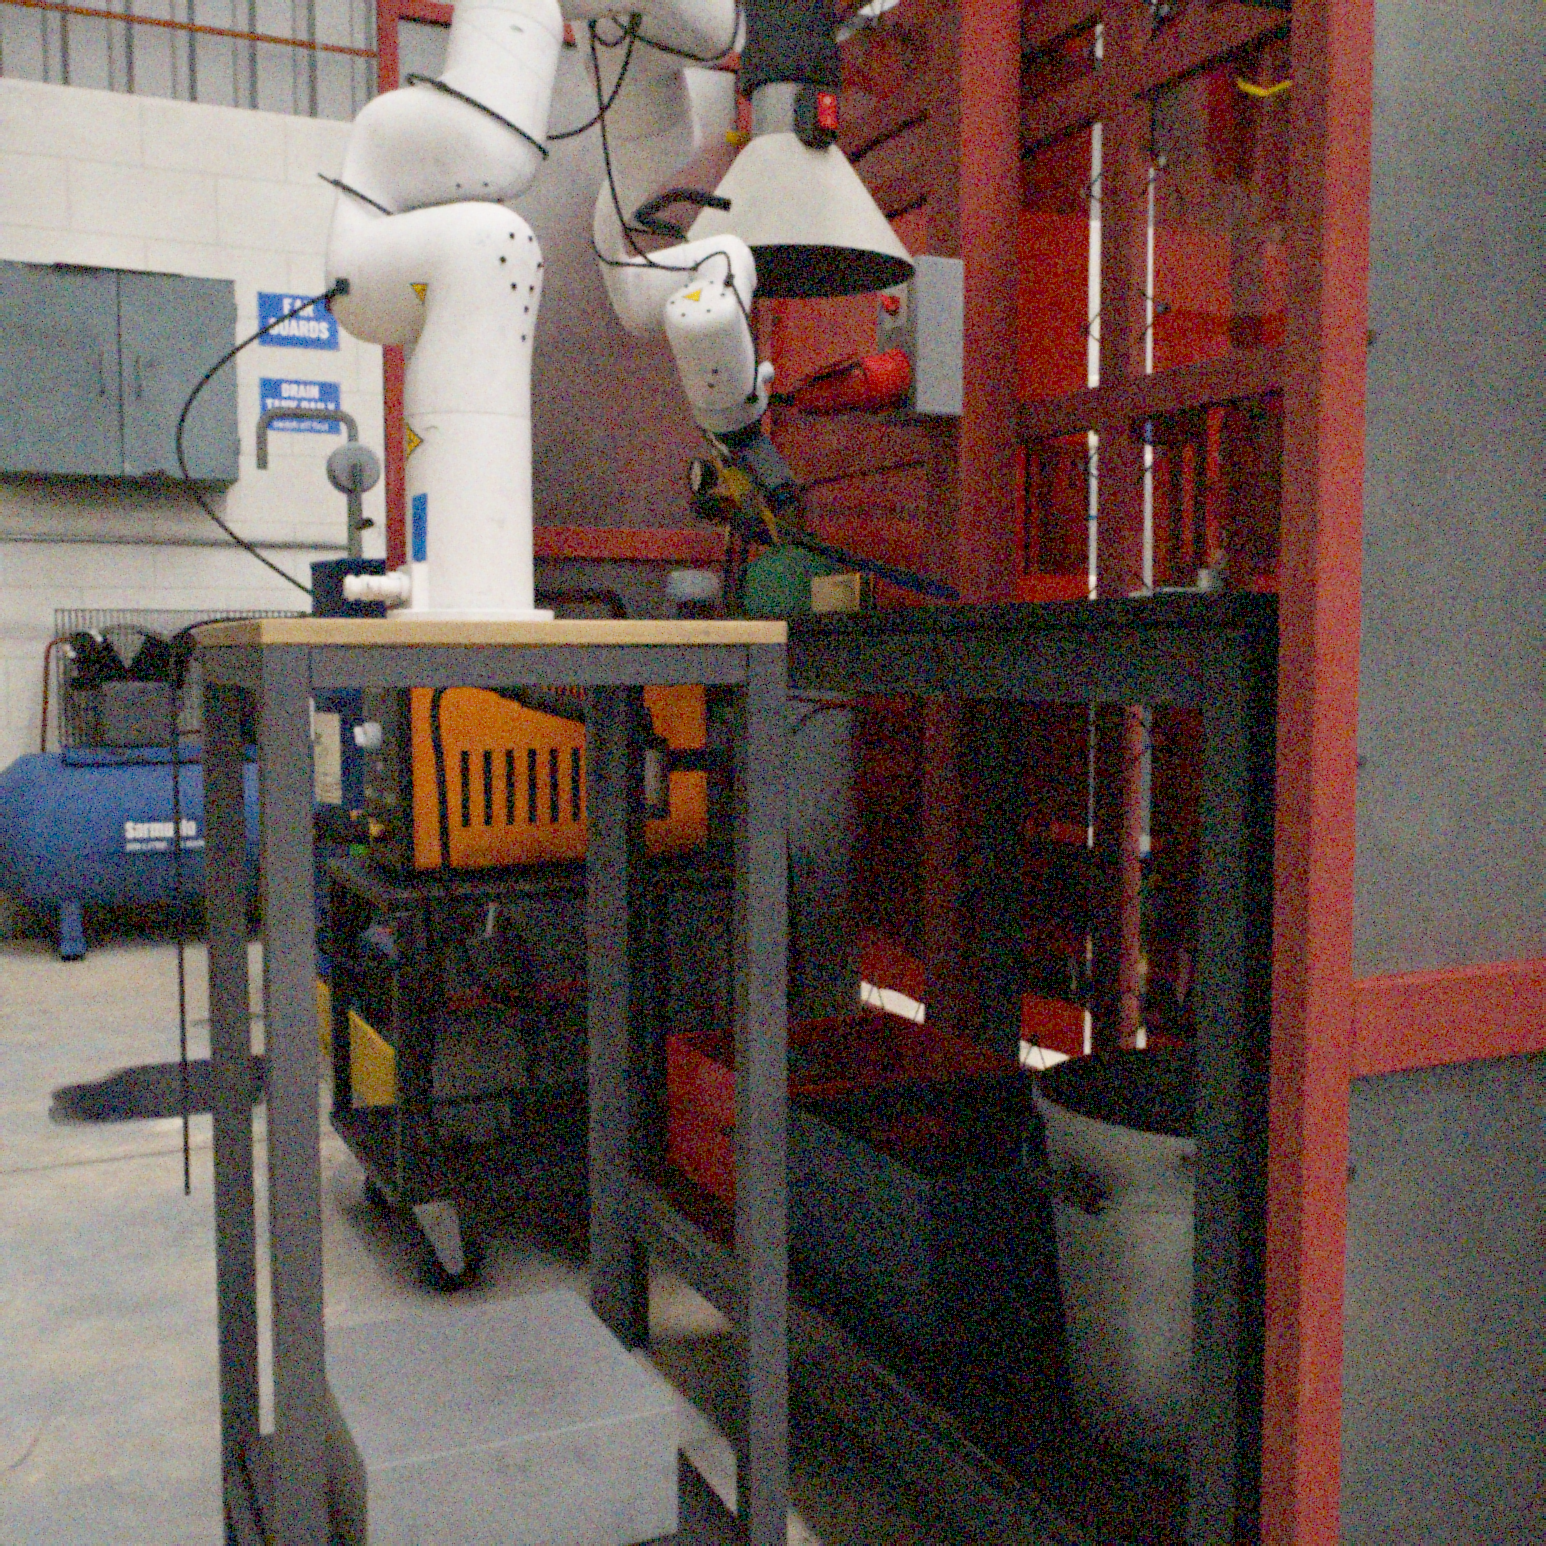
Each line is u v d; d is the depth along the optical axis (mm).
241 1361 1421
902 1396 1366
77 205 4770
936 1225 1435
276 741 1062
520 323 1260
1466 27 885
